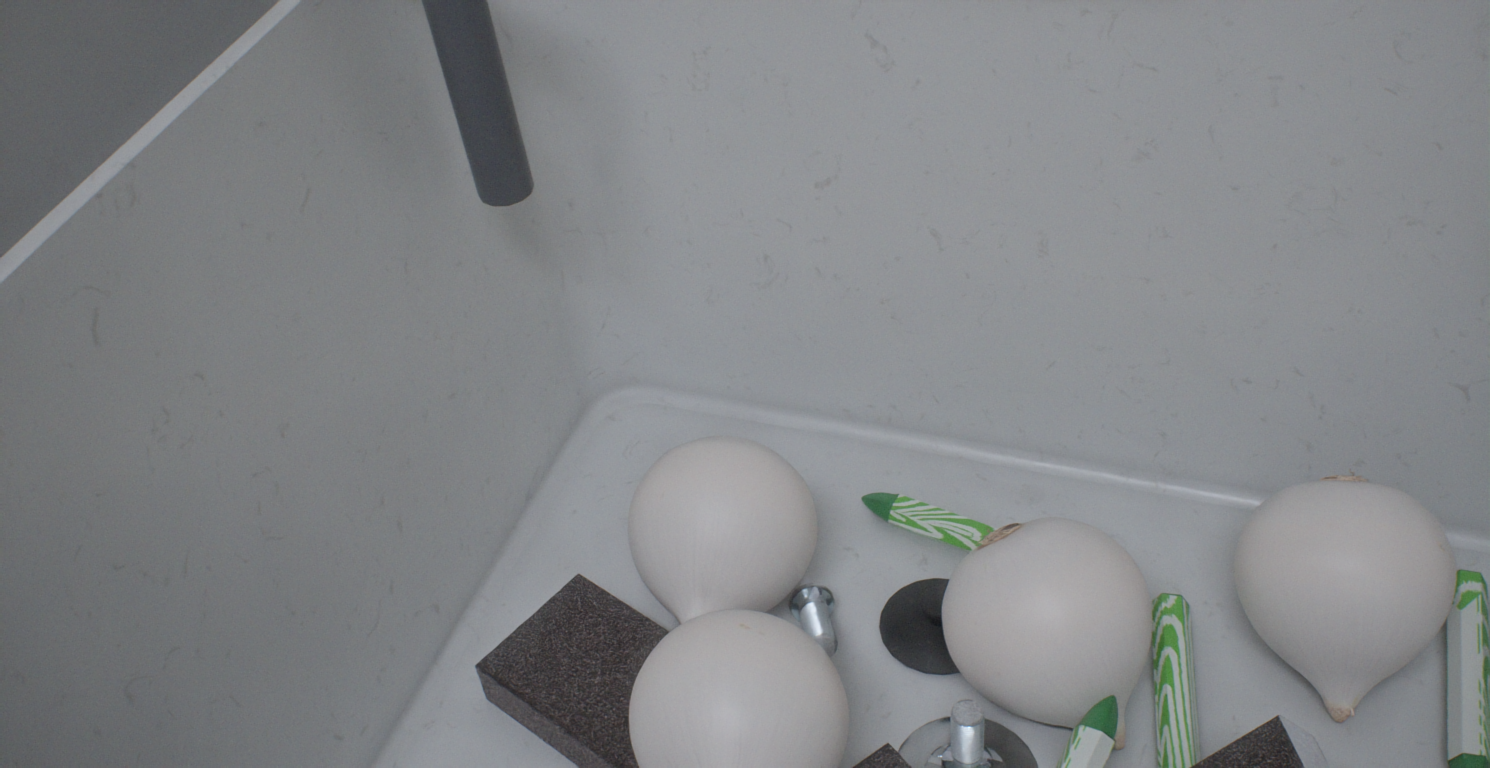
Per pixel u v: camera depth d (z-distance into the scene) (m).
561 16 0.696
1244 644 0.684
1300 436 0.712
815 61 0.667
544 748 0.675
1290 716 0.655
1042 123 0.649
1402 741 0.641
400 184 0.635
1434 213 0.617
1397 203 0.620
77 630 0.494
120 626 0.513
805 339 0.776
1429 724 0.646
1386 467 0.707
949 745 0.652
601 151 0.740
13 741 0.474
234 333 0.548
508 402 0.746
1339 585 0.613
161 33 0.608
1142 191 0.655
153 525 0.521
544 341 0.773
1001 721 0.665
